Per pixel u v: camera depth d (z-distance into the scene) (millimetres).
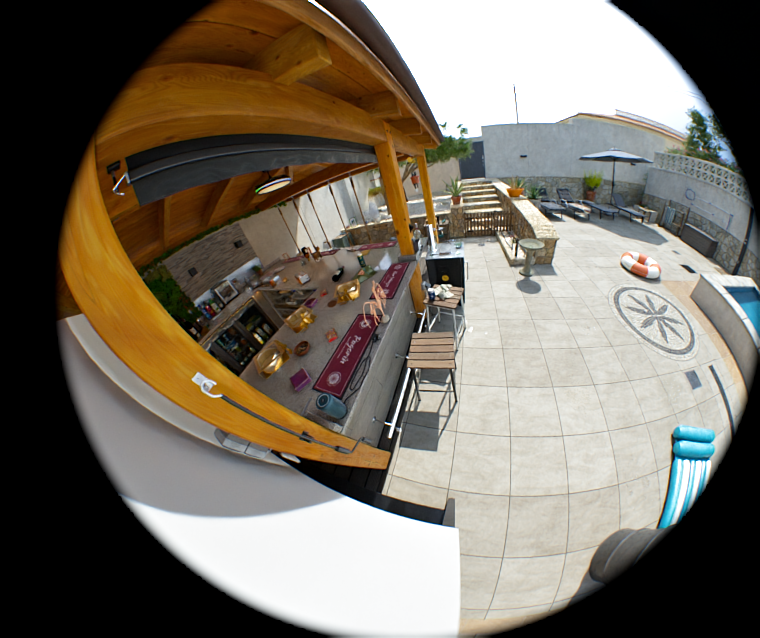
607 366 1199
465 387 1522
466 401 1412
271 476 330
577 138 4783
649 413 688
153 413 159
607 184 5214
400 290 1426
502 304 2287
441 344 1246
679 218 2304
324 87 614
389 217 5442
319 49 245
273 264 3251
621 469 528
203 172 310
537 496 676
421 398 1527
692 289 1196
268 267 3140
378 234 5187
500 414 1243
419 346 1270
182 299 1629
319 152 764
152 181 175
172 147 189
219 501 106
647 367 974
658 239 2583
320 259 2625
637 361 1075
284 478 366
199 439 248
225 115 230
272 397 800
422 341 1303
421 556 158
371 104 847
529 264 2589
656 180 2858
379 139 1060
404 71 547
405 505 718
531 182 6554
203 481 122
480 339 1925
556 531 427
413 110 983
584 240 3254
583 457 749
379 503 739
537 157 5972
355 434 977
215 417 249
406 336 2001
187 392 206
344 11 154
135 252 958
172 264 1471
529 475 811
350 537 185
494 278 2804
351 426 950
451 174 7586
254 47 184
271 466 408
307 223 4108
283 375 923
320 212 4515
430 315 2427
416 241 1840
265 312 2419
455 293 1686
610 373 1137
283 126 446
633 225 3486
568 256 2865
